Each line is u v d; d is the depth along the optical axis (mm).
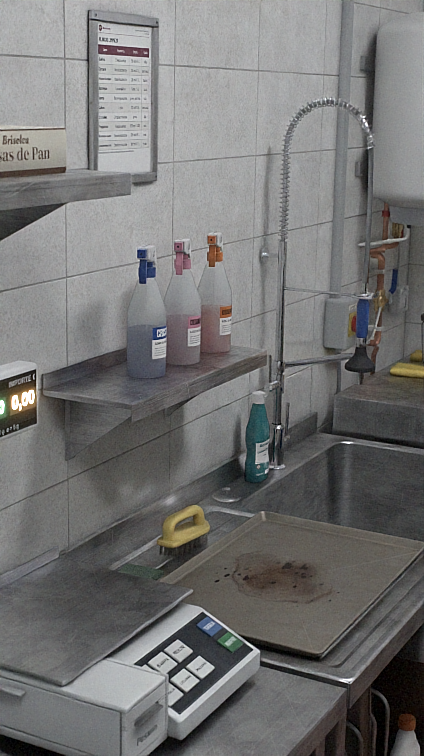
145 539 2574
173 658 1865
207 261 2738
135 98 2370
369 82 3482
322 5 3119
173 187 2559
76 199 1756
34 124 2100
